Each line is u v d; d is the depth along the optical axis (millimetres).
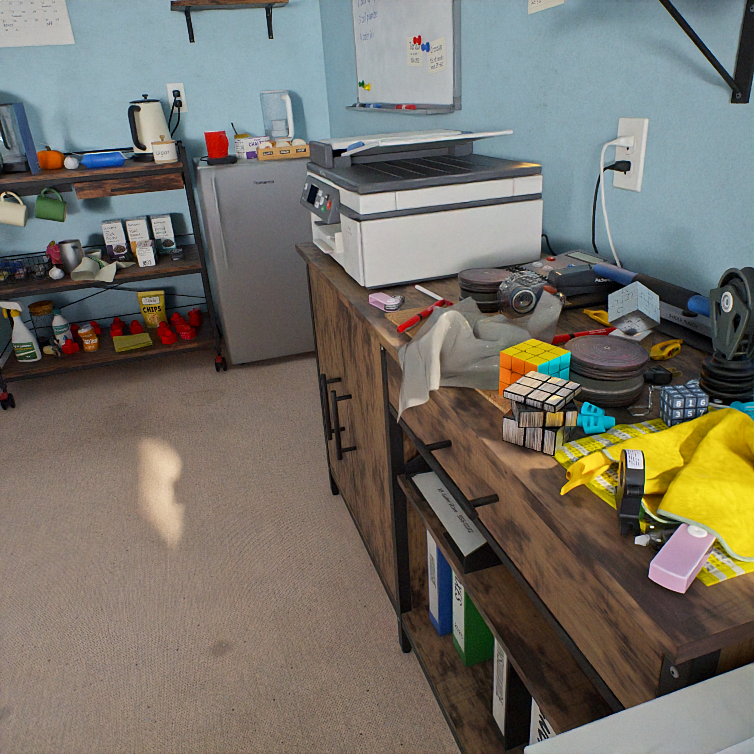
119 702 1254
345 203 1170
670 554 462
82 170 2331
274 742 1157
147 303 2822
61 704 1258
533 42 1263
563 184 1254
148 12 2538
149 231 2762
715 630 419
